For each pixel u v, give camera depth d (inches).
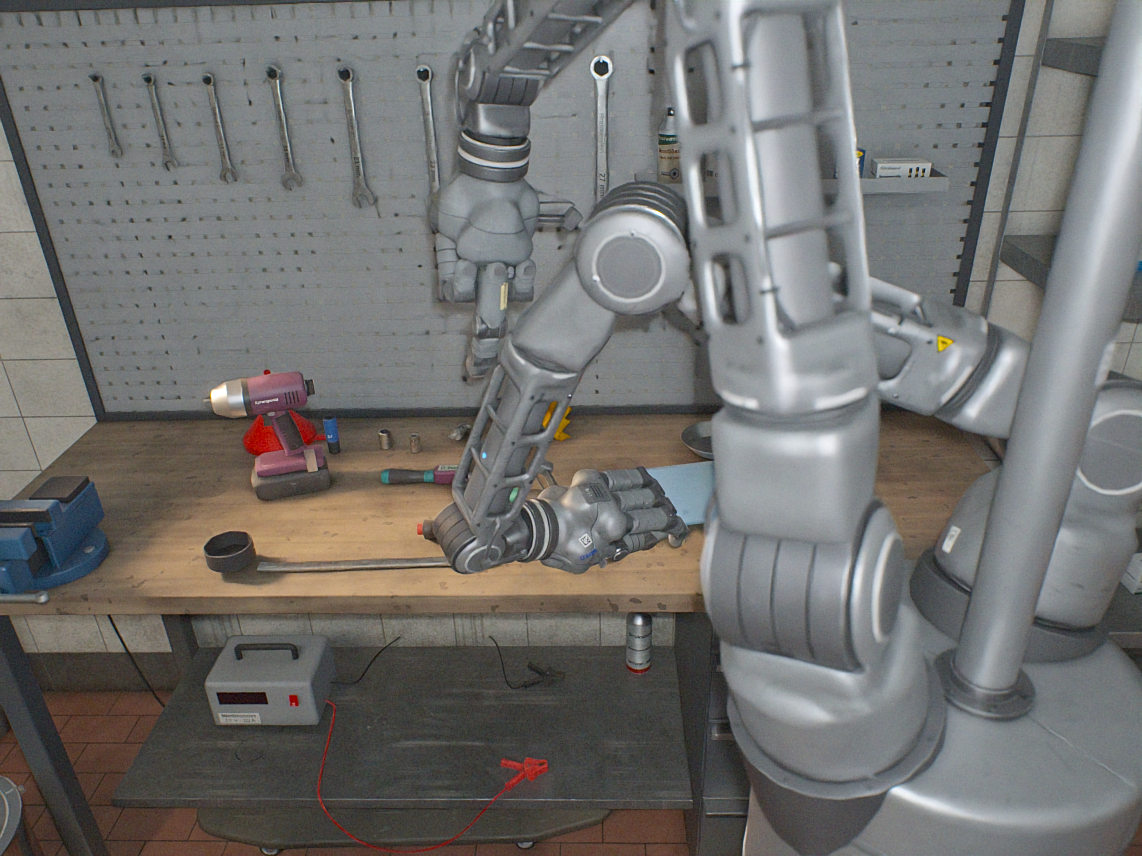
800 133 21.63
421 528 61.87
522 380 36.00
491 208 38.50
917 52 64.70
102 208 71.86
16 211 73.12
